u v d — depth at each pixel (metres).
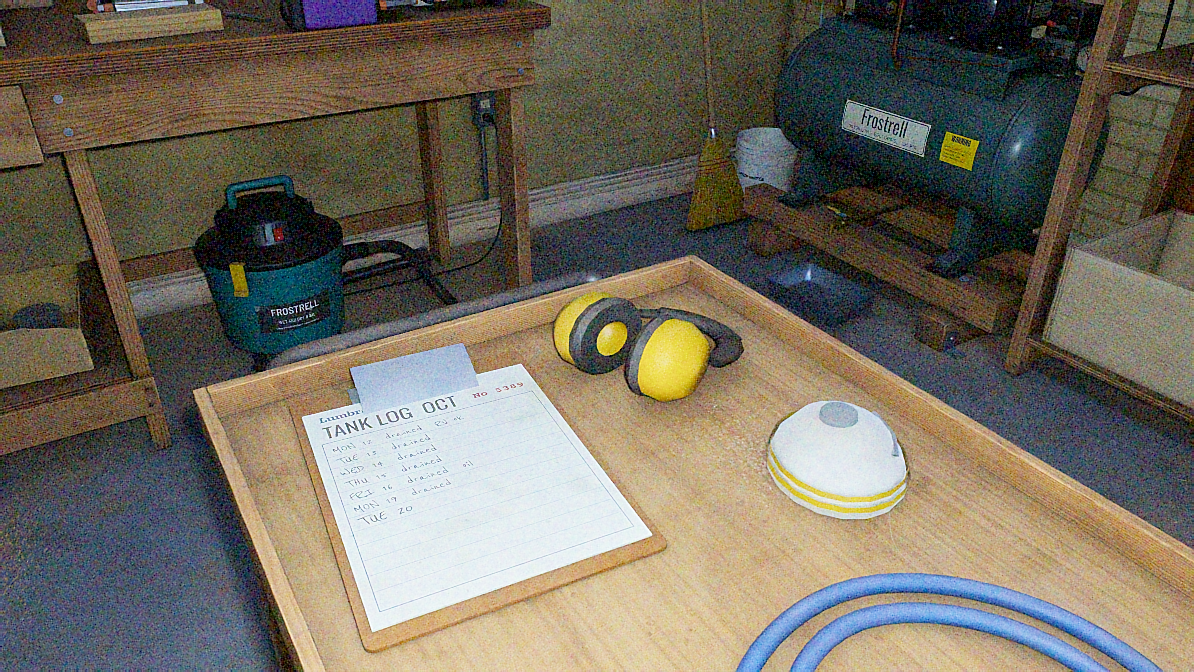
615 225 3.173
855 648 0.587
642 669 0.572
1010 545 0.672
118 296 1.838
